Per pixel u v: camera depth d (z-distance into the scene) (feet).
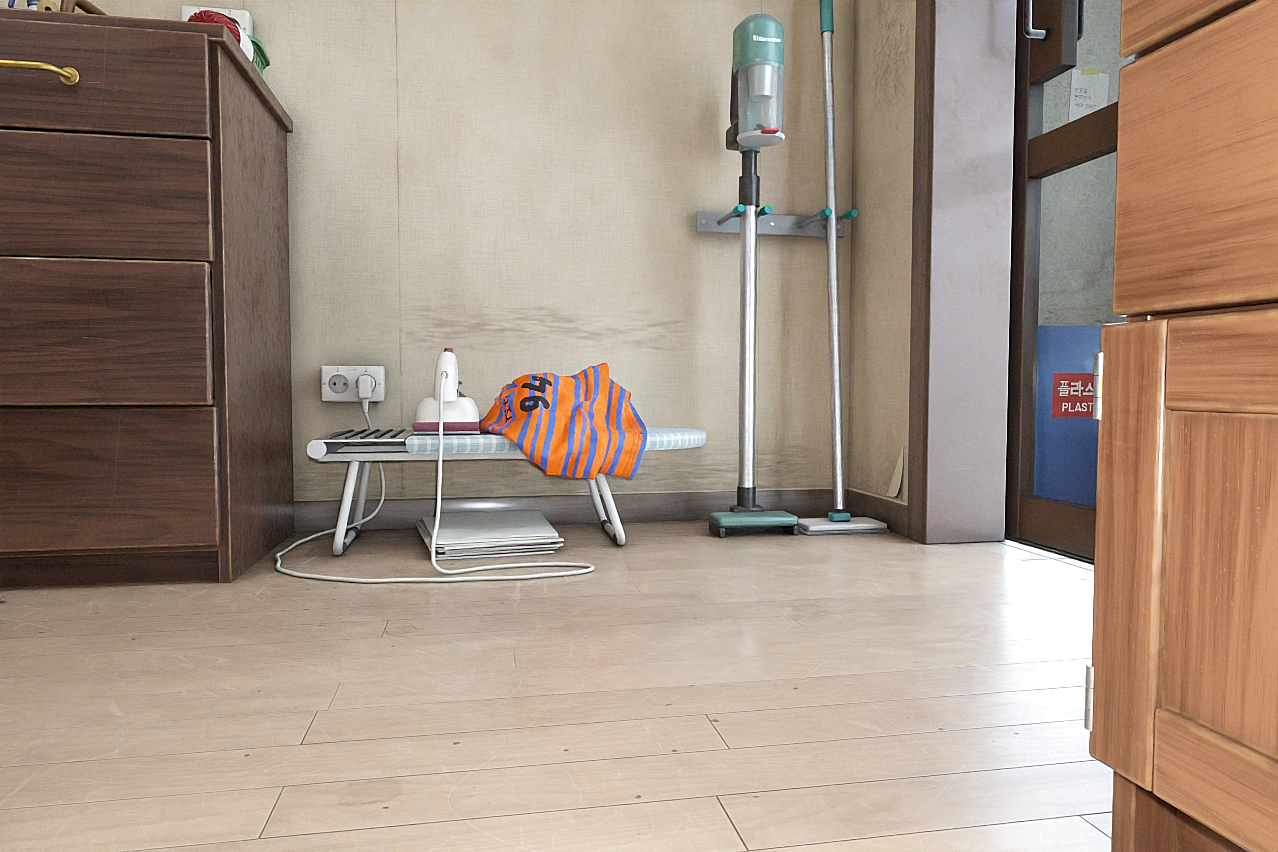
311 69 5.567
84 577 4.171
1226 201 1.387
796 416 6.326
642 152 6.010
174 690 2.728
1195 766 1.457
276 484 5.163
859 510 6.186
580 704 2.614
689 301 6.128
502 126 5.817
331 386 5.609
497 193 5.833
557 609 3.721
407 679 2.833
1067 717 2.517
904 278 5.554
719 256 6.154
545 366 5.953
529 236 5.888
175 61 3.988
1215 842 1.612
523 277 5.894
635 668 2.947
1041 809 1.970
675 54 6.021
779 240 6.234
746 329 5.670
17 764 2.195
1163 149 1.514
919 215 5.311
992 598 3.925
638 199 6.021
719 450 6.225
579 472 4.881
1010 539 5.433
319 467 5.698
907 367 5.524
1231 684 1.408
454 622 3.514
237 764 2.197
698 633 3.364
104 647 3.173
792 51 6.184
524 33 5.815
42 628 3.419
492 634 3.346
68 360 3.890
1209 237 1.420
